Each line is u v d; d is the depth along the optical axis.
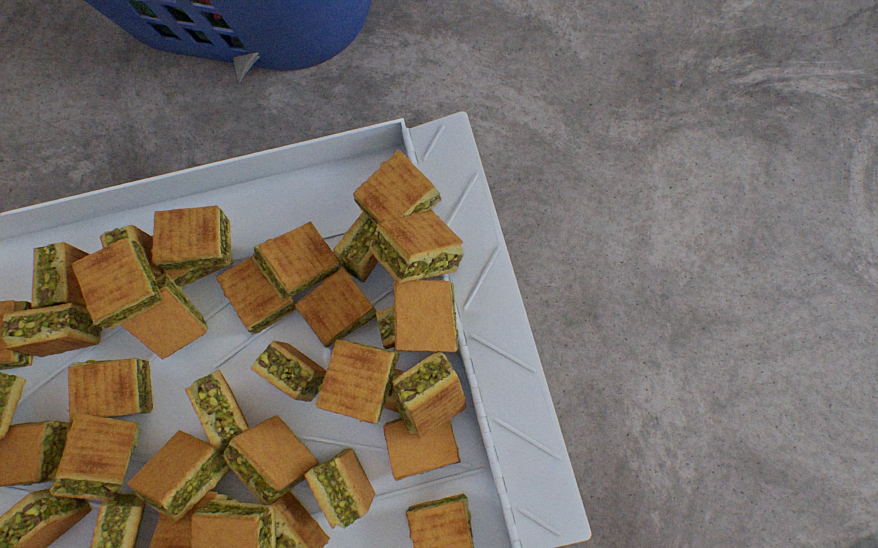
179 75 0.629
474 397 0.493
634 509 0.527
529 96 0.623
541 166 0.604
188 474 0.476
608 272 0.578
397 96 0.623
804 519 0.525
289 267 0.515
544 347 0.561
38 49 0.636
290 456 0.495
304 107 0.620
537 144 0.610
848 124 0.615
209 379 0.502
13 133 0.613
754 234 0.587
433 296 0.481
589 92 0.624
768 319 0.567
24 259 0.578
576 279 0.577
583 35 0.640
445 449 0.504
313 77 0.628
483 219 0.522
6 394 0.511
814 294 0.573
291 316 0.565
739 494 0.530
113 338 0.560
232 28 0.542
